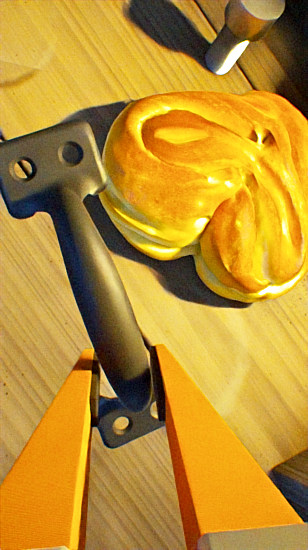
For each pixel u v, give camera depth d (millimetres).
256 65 330
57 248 271
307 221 277
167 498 267
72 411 115
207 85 316
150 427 178
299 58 342
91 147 146
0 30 281
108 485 259
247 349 295
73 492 85
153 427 178
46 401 256
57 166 145
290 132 278
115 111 294
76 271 128
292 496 270
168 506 266
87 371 138
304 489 252
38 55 286
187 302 288
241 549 68
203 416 110
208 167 252
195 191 245
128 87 299
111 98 295
